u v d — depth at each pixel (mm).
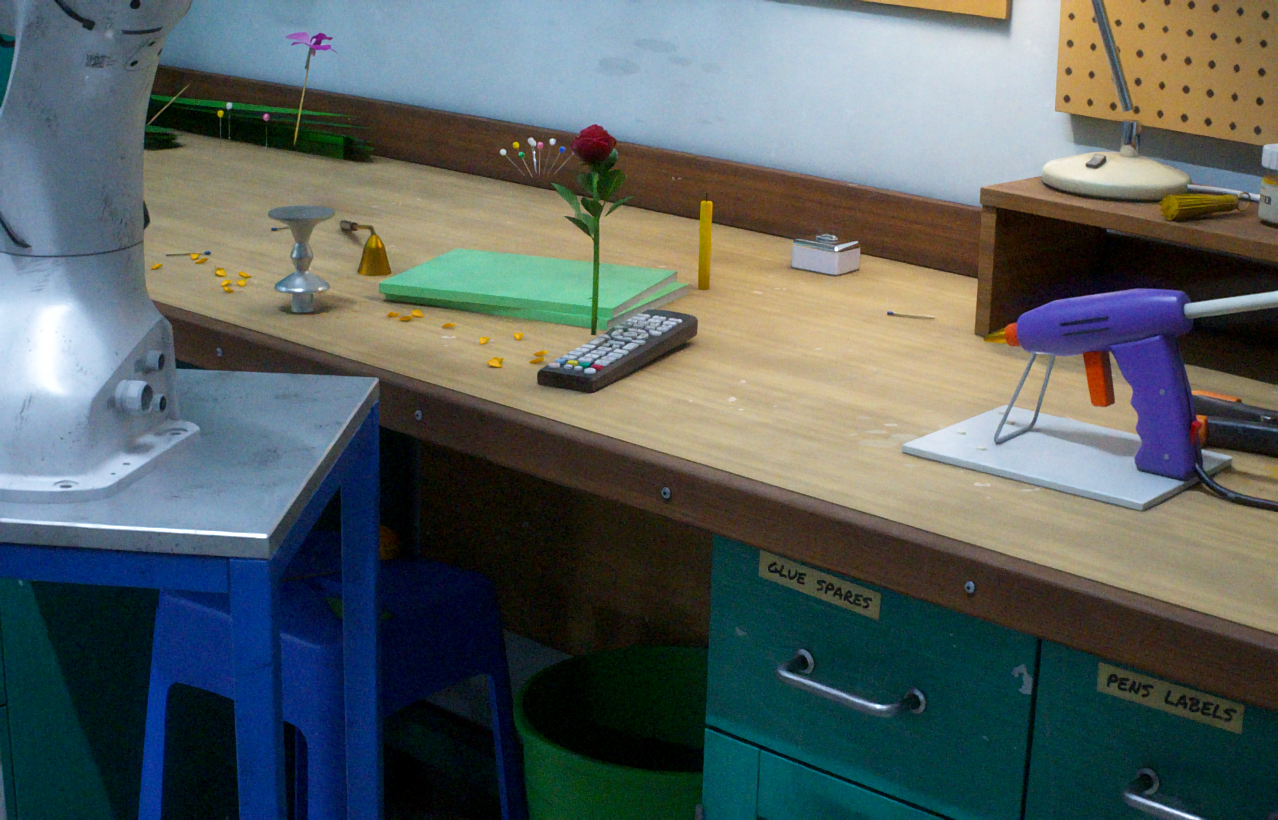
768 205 2412
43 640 2535
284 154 2837
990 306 2004
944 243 2264
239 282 2132
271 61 2973
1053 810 1505
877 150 2319
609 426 1711
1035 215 2027
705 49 2452
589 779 2036
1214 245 1828
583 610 2721
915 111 2276
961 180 2254
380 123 2819
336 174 2706
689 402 1781
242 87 3001
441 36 2736
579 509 2692
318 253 2274
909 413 1769
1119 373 1907
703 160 2463
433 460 2859
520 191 2623
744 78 2422
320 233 2369
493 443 1747
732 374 1866
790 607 1635
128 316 1515
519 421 1723
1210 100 2016
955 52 2228
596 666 2271
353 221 2433
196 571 1397
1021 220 2012
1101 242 2122
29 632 2518
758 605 1656
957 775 1557
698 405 1773
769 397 1802
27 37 1423
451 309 2056
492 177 2697
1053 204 1930
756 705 1677
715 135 2466
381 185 2641
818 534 1538
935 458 1648
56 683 2561
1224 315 2057
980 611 1455
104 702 2619
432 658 2341
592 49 2567
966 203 2255
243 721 1422
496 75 2683
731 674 1688
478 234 2381
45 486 1434
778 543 1565
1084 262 2107
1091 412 1787
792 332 2009
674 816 2022
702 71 2461
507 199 2574
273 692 1416
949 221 2254
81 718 2598
